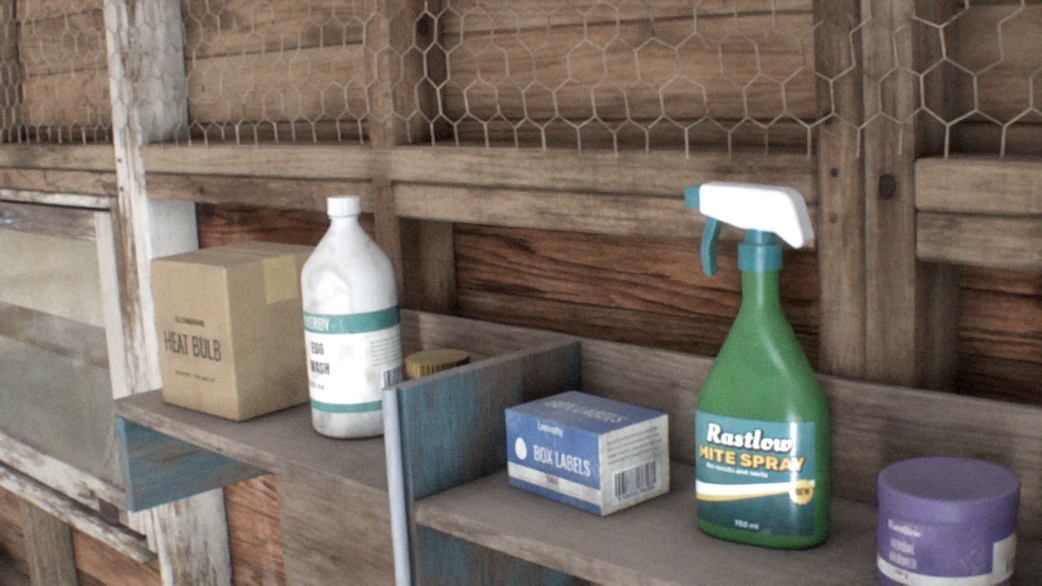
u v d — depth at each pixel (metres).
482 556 1.157
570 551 0.960
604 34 1.281
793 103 1.134
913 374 0.992
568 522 1.021
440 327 1.371
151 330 1.883
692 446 1.144
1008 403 0.923
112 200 1.922
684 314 1.266
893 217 0.980
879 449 1.003
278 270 1.386
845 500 1.029
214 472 1.574
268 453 1.249
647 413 1.069
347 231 1.274
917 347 0.993
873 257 0.999
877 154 0.982
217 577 1.981
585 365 1.225
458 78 1.446
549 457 1.070
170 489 1.531
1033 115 0.972
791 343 0.924
